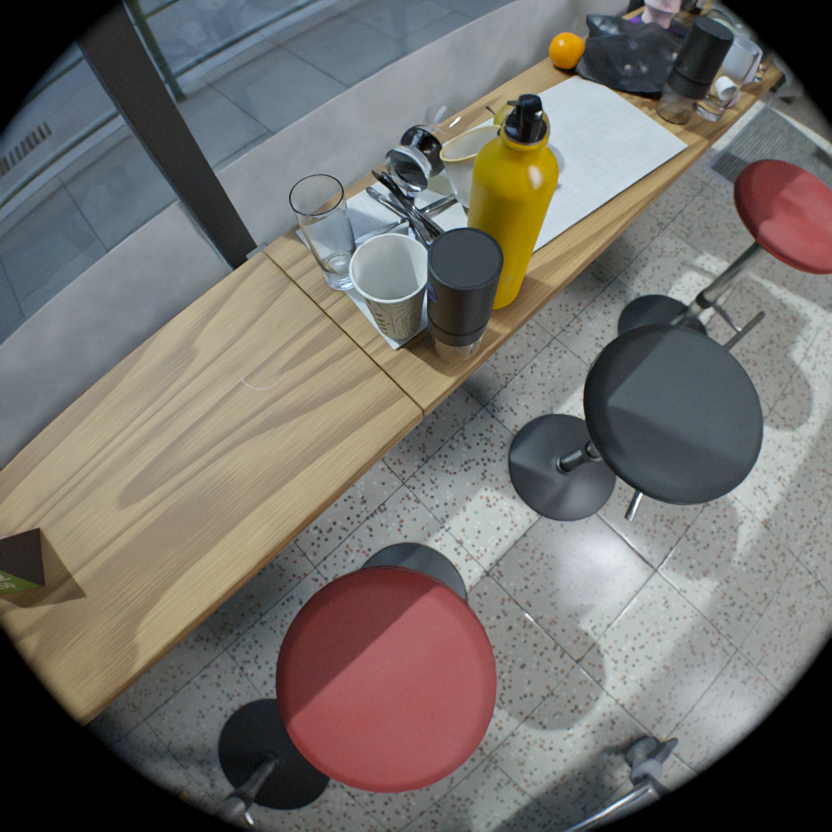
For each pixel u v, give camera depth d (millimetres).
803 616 1226
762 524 1348
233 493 446
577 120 618
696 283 1679
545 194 335
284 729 1170
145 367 500
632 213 559
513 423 1501
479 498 1417
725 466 684
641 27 702
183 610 405
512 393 1539
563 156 591
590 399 751
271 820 1075
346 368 492
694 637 1238
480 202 357
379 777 545
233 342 507
